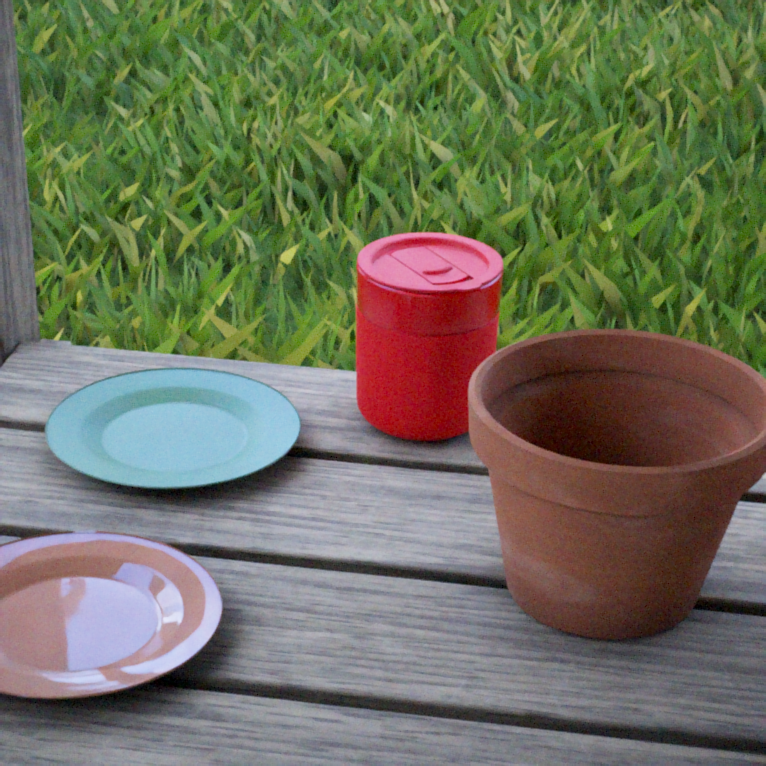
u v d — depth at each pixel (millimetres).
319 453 1137
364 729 902
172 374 1189
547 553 940
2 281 1208
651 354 1007
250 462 1097
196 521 1061
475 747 892
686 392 1002
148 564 1002
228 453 1119
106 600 983
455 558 1035
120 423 1148
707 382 996
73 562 1006
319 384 1208
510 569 981
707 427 993
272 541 1045
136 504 1075
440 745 893
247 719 906
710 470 886
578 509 907
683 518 911
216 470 1089
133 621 967
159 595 984
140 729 898
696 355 995
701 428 997
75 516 1062
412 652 957
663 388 1007
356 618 982
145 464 1106
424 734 900
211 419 1155
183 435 1137
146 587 992
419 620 982
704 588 1015
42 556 1006
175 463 1108
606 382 1012
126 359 1232
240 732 898
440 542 1048
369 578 1015
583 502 894
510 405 987
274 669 942
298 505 1079
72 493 1084
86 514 1064
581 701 925
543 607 970
